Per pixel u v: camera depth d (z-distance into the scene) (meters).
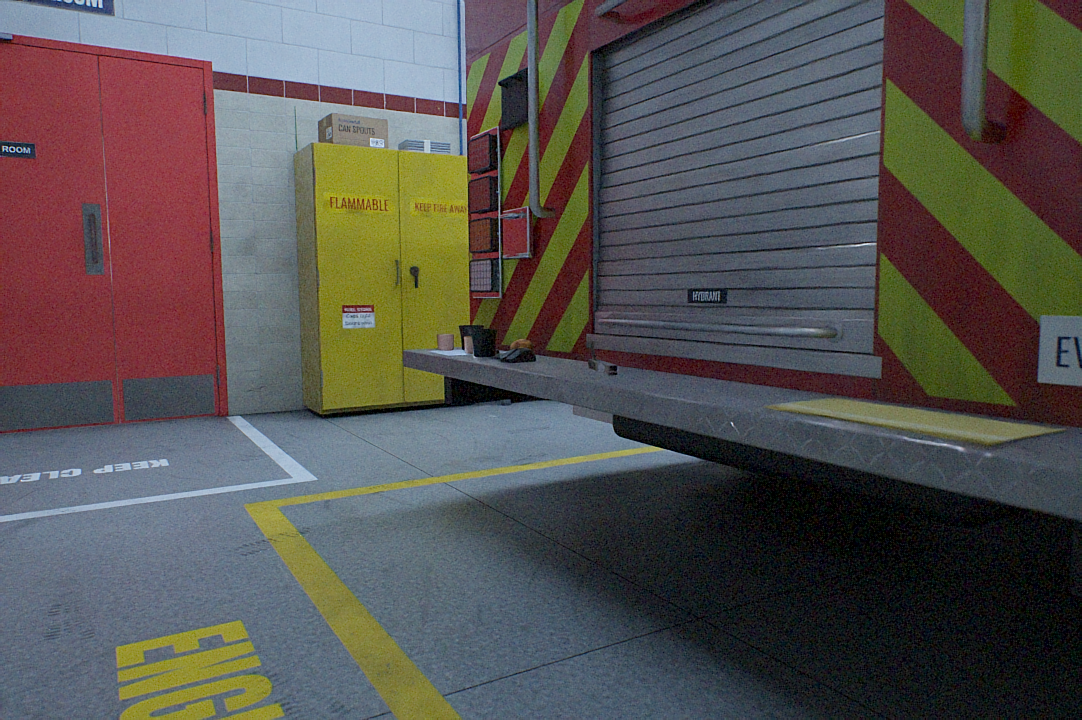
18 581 2.016
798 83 1.516
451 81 5.322
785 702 1.392
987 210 1.181
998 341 1.177
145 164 4.386
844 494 1.635
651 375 1.796
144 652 1.609
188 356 4.578
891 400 1.342
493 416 4.598
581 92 2.117
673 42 1.837
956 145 1.217
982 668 1.511
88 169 4.245
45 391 4.219
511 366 2.042
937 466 0.983
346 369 4.590
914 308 1.294
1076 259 1.078
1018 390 1.155
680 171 1.831
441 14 5.248
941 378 1.259
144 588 1.960
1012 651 1.581
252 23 4.635
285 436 4.025
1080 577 0.881
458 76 5.318
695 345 1.769
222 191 4.618
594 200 2.115
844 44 1.421
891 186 1.319
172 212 4.476
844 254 1.430
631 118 1.982
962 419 1.145
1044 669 1.505
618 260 2.049
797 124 1.524
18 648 1.633
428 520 2.520
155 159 4.411
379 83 5.062
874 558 2.130
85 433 4.165
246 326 4.747
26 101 4.078
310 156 4.450
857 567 2.063
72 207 4.220
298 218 4.784
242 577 2.029
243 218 4.690
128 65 4.307
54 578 2.035
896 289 1.321
